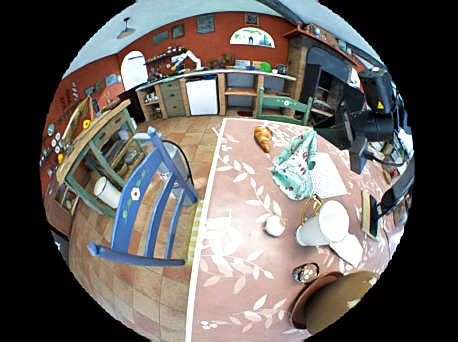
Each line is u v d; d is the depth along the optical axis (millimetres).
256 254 212
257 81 1664
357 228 185
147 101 1994
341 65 792
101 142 682
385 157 292
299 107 612
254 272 183
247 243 230
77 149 377
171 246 352
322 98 1873
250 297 140
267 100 624
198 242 227
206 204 290
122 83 1848
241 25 1076
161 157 349
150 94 1996
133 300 299
